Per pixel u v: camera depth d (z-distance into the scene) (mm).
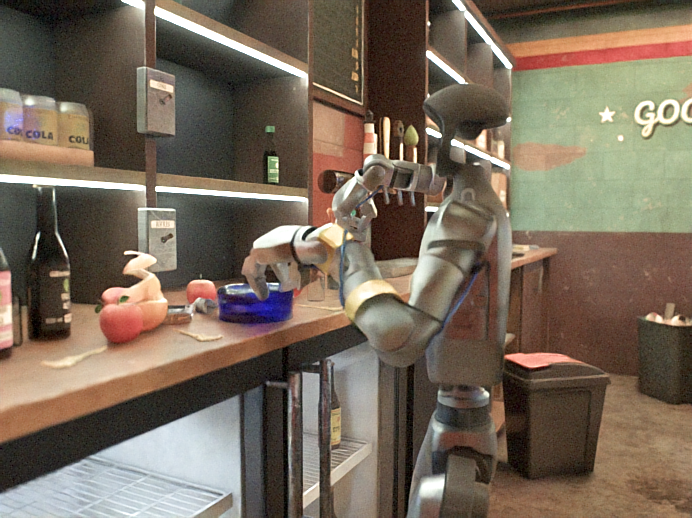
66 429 642
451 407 961
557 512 2207
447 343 901
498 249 870
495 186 4131
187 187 1261
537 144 4431
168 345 834
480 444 929
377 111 2727
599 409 2539
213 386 871
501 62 4236
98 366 706
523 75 4445
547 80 4370
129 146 1166
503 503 2287
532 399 2454
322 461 1080
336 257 840
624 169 4175
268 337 941
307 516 1117
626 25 4108
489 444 930
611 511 2207
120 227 1190
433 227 828
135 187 1141
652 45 4043
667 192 4061
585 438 2557
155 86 1125
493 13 4513
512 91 4488
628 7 4094
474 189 933
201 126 1691
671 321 3693
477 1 4314
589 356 4353
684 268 4041
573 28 4265
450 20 3204
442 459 944
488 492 870
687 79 3961
